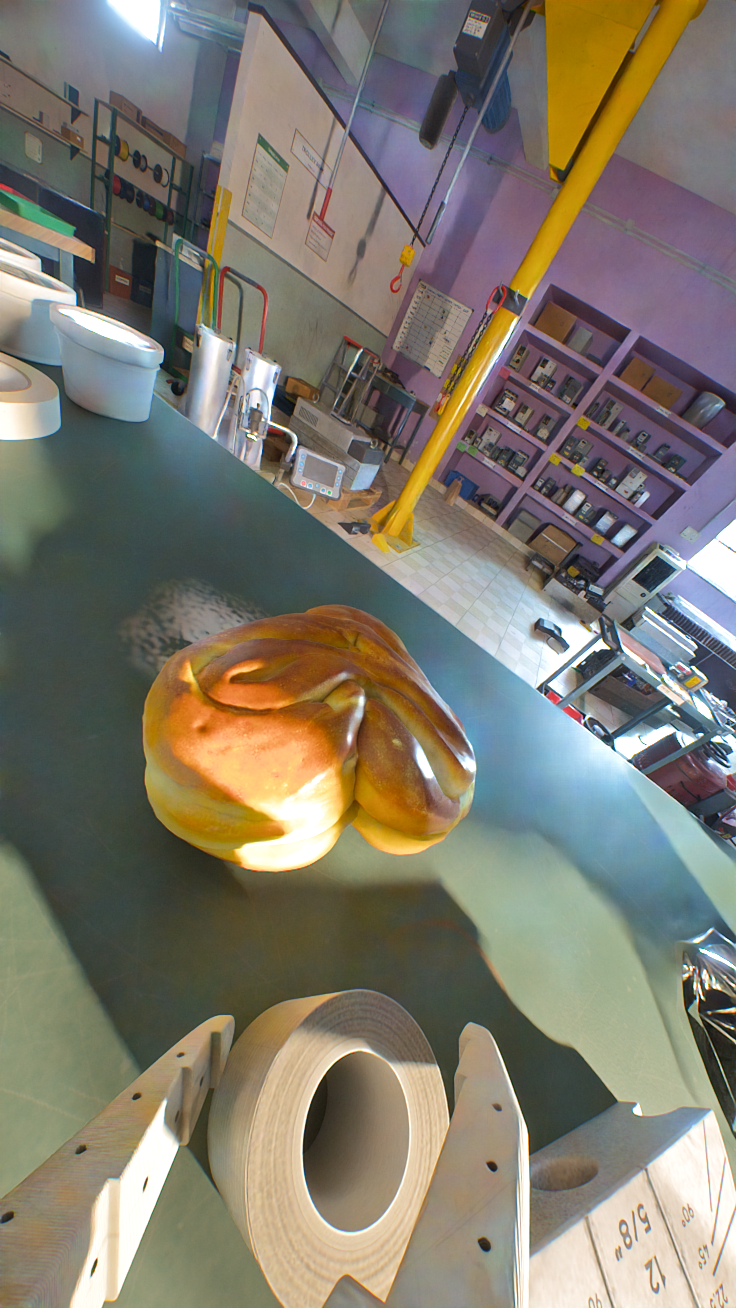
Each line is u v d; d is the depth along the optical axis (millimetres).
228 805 102
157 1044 85
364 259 3285
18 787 108
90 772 120
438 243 3694
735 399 3228
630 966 165
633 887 204
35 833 102
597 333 3760
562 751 271
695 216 2803
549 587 3629
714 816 1761
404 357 4306
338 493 1852
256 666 128
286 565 272
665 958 178
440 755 150
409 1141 63
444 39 2708
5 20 2576
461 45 1391
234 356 2932
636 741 2204
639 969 166
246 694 117
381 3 2670
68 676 139
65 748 121
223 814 105
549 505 4229
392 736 136
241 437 1578
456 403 2096
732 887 251
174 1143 59
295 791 108
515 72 2326
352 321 3691
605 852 214
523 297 1745
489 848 177
